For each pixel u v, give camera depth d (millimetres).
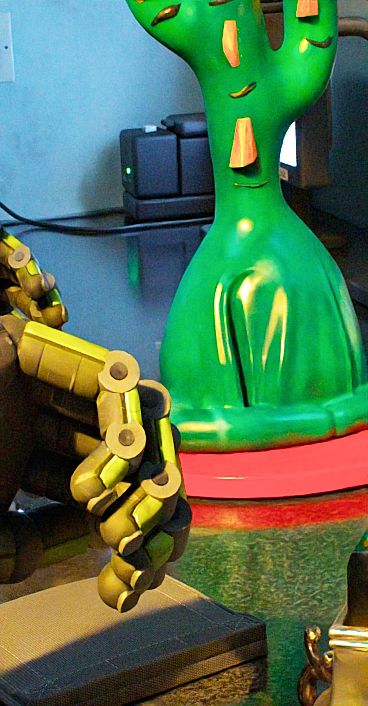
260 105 856
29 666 587
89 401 471
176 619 621
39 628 619
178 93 2121
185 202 1973
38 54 2077
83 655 591
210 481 812
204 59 849
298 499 809
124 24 2091
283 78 866
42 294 838
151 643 599
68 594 653
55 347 455
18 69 2076
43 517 504
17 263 840
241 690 583
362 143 1798
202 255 878
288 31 879
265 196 870
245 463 829
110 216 2070
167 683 586
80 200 2124
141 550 458
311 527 764
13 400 466
